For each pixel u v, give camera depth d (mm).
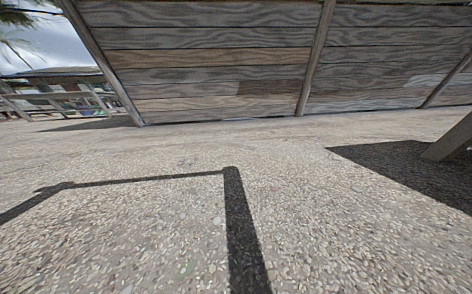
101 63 1130
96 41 1077
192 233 285
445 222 282
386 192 373
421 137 787
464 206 317
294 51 1278
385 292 188
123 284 209
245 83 1411
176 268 226
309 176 464
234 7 1041
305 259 230
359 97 1682
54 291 205
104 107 2730
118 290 203
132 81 1276
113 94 3042
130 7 977
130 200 391
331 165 528
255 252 244
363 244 248
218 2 1028
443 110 1711
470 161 506
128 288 202
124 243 271
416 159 542
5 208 383
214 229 291
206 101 1483
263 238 268
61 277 222
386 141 752
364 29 1233
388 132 913
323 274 210
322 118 1564
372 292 188
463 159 519
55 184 491
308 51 1292
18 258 253
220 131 1175
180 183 460
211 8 1029
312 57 1315
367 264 219
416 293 186
